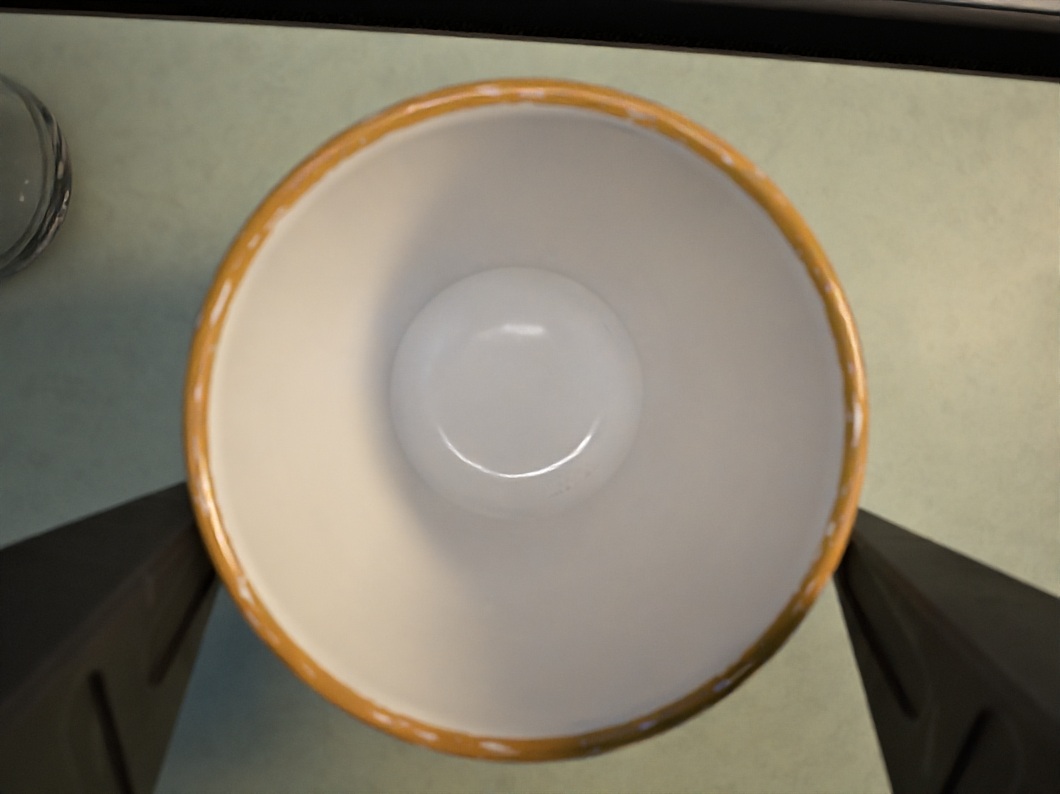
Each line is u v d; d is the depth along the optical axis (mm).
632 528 141
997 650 74
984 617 81
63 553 82
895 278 181
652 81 177
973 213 181
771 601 95
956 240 182
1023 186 181
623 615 117
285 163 175
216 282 88
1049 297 183
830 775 187
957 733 76
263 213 88
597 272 151
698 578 112
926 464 184
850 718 187
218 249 176
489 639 115
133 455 177
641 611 115
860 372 91
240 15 887
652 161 97
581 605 125
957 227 181
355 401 142
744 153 179
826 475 94
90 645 68
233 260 88
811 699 186
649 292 140
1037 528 186
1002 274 182
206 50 173
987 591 87
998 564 186
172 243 175
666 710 93
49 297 175
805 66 178
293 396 114
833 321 91
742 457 118
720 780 186
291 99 174
